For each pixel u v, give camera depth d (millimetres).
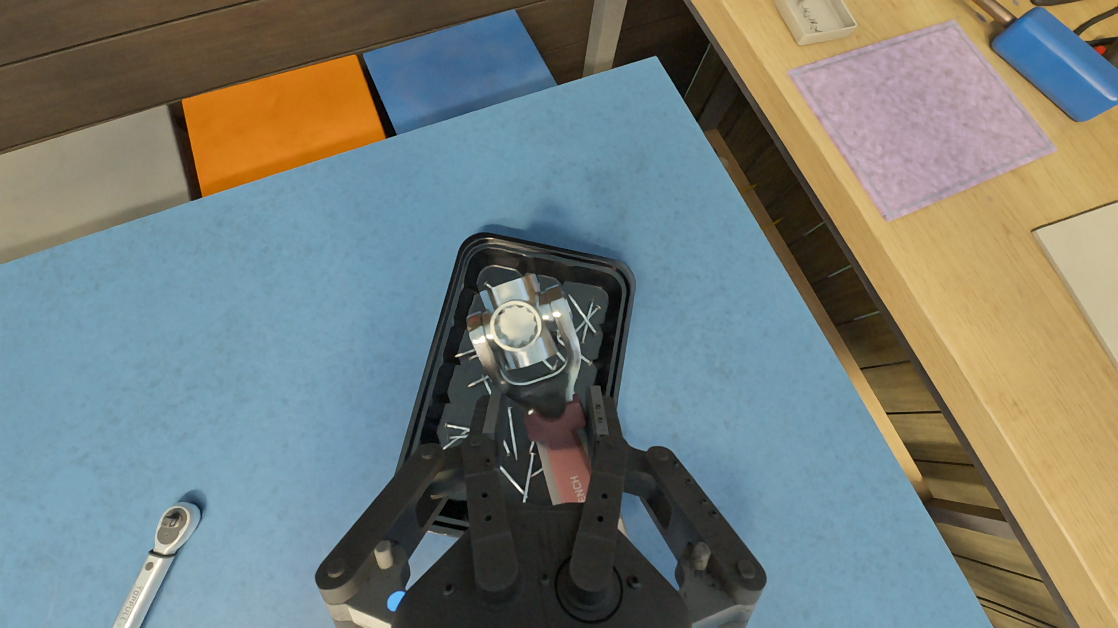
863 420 368
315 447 331
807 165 429
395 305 366
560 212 401
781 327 386
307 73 768
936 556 342
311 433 333
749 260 402
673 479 148
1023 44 435
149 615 293
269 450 328
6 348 333
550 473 195
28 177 678
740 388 368
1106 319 374
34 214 662
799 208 1177
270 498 319
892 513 349
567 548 124
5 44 598
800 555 335
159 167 699
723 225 410
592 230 398
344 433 335
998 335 367
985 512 914
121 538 305
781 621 322
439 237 385
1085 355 369
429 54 798
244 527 313
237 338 349
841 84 425
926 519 350
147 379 335
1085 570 321
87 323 343
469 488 136
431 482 155
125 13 626
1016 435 344
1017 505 354
